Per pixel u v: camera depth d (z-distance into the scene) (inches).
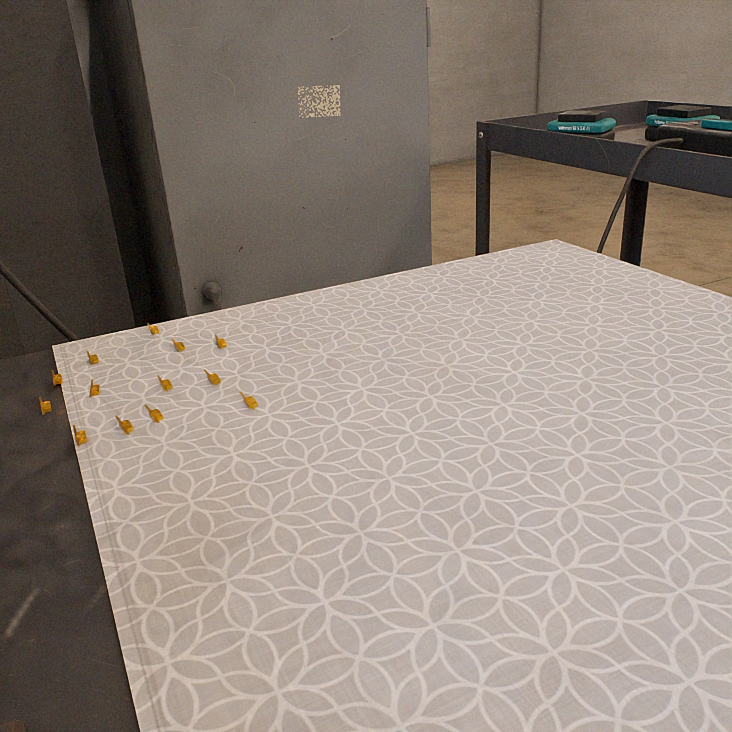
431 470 15.76
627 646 11.10
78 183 53.96
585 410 17.75
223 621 12.06
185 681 10.98
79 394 20.18
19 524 14.93
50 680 11.21
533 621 11.67
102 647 11.76
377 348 21.87
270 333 23.45
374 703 10.43
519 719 10.06
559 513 14.15
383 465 16.05
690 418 17.12
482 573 12.75
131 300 70.74
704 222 155.89
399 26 54.06
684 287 25.09
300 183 55.14
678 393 18.26
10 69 49.44
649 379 19.03
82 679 11.19
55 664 11.50
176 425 18.25
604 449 16.12
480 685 10.61
